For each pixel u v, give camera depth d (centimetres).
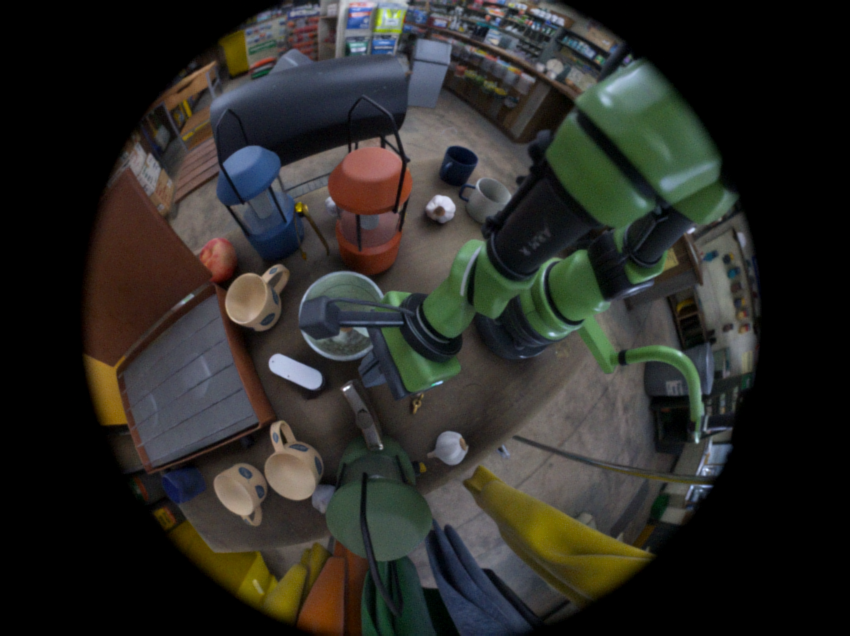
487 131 194.2
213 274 30.9
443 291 18.0
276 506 27.4
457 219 51.0
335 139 61.5
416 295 21.7
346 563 28.3
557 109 150.7
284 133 46.8
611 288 19.8
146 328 22.2
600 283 22.1
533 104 145.1
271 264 39.8
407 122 172.2
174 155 114.1
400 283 44.1
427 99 175.2
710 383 73.5
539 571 25.0
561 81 117.5
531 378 44.6
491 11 126.2
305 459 26.3
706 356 81.5
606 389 140.5
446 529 34.2
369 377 24.7
